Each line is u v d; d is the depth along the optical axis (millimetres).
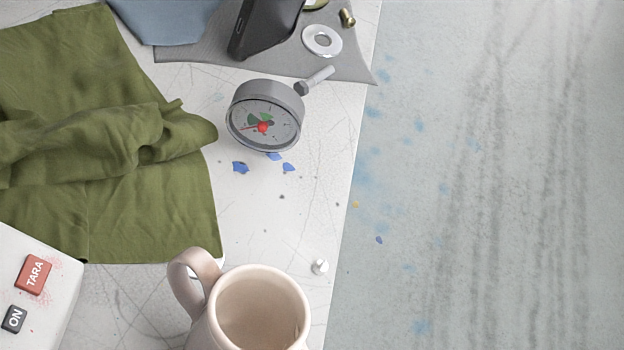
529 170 2131
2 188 638
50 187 650
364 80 832
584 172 2190
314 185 740
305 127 775
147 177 677
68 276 564
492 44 2372
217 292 541
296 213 717
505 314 1851
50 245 618
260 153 741
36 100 695
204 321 549
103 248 640
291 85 799
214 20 815
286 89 689
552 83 2357
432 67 2238
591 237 2065
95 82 712
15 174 645
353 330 1709
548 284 1938
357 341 1697
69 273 565
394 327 1743
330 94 809
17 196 637
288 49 824
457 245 1919
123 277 634
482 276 1891
